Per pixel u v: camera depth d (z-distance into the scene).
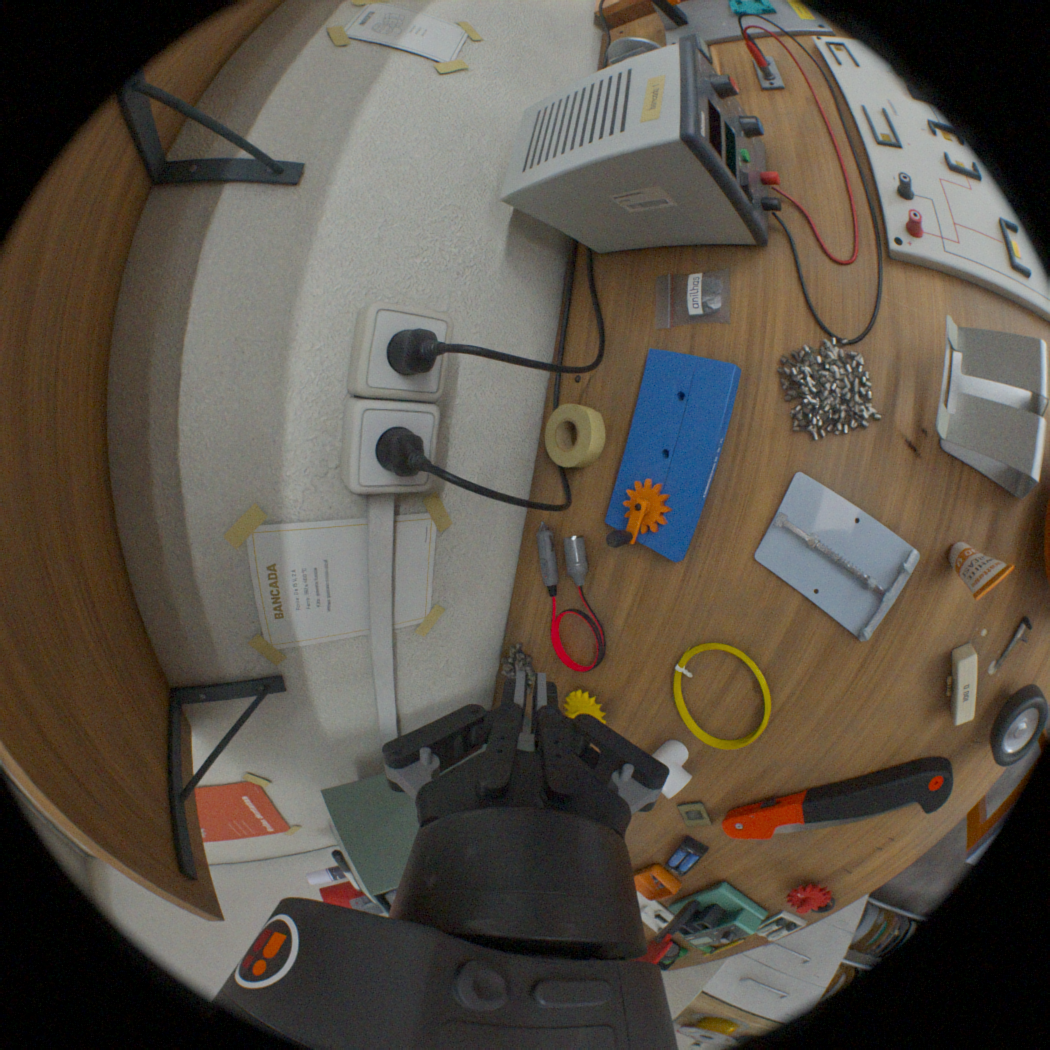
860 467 0.179
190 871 0.084
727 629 0.274
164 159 0.081
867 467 0.175
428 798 0.102
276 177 0.168
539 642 0.478
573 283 0.385
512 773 0.122
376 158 0.216
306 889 0.340
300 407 0.279
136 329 0.152
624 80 0.123
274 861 0.370
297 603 0.326
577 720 0.160
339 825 0.269
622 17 0.160
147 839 0.067
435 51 0.160
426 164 0.246
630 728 0.357
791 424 0.222
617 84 0.128
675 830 0.291
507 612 0.536
